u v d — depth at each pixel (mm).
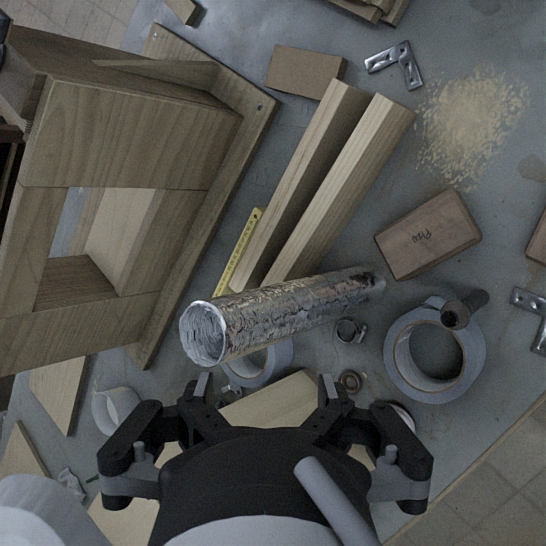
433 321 533
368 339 633
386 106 512
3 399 3211
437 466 588
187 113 614
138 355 891
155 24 791
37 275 607
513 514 1278
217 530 114
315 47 638
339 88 542
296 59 637
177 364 856
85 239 961
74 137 518
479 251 539
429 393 542
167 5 776
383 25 578
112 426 934
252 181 721
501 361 534
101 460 184
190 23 761
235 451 151
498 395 538
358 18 597
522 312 516
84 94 492
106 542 118
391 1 530
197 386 262
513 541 1279
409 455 192
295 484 133
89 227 949
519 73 492
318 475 123
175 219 737
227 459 147
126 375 951
